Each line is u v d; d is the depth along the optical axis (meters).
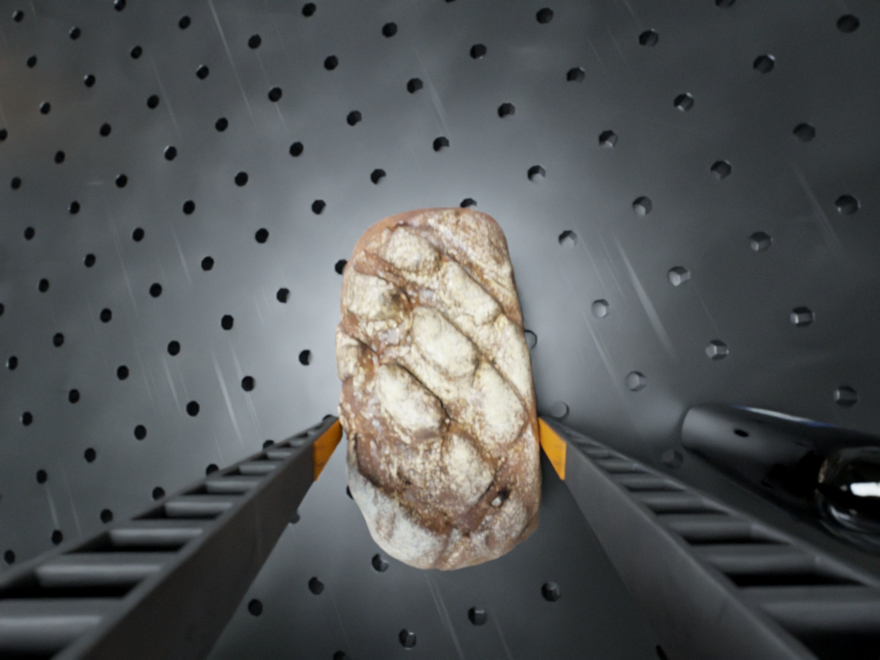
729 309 0.213
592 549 0.217
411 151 0.253
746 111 0.219
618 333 0.223
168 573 0.060
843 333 0.203
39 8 0.319
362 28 0.265
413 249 0.143
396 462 0.142
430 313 0.137
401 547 0.141
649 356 0.219
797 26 0.217
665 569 0.071
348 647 0.238
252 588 0.252
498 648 0.223
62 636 0.051
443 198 0.247
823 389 0.203
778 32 0.219
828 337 0.204
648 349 0.219
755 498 0.205
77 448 0.283
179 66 0.290
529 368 0.151
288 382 0.257
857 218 0.206
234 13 0.284
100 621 0.050
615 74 0.233
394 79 0.258
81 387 0.286
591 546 0.218
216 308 0.270
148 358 0.277
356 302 0.146
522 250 0.236
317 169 0.264
